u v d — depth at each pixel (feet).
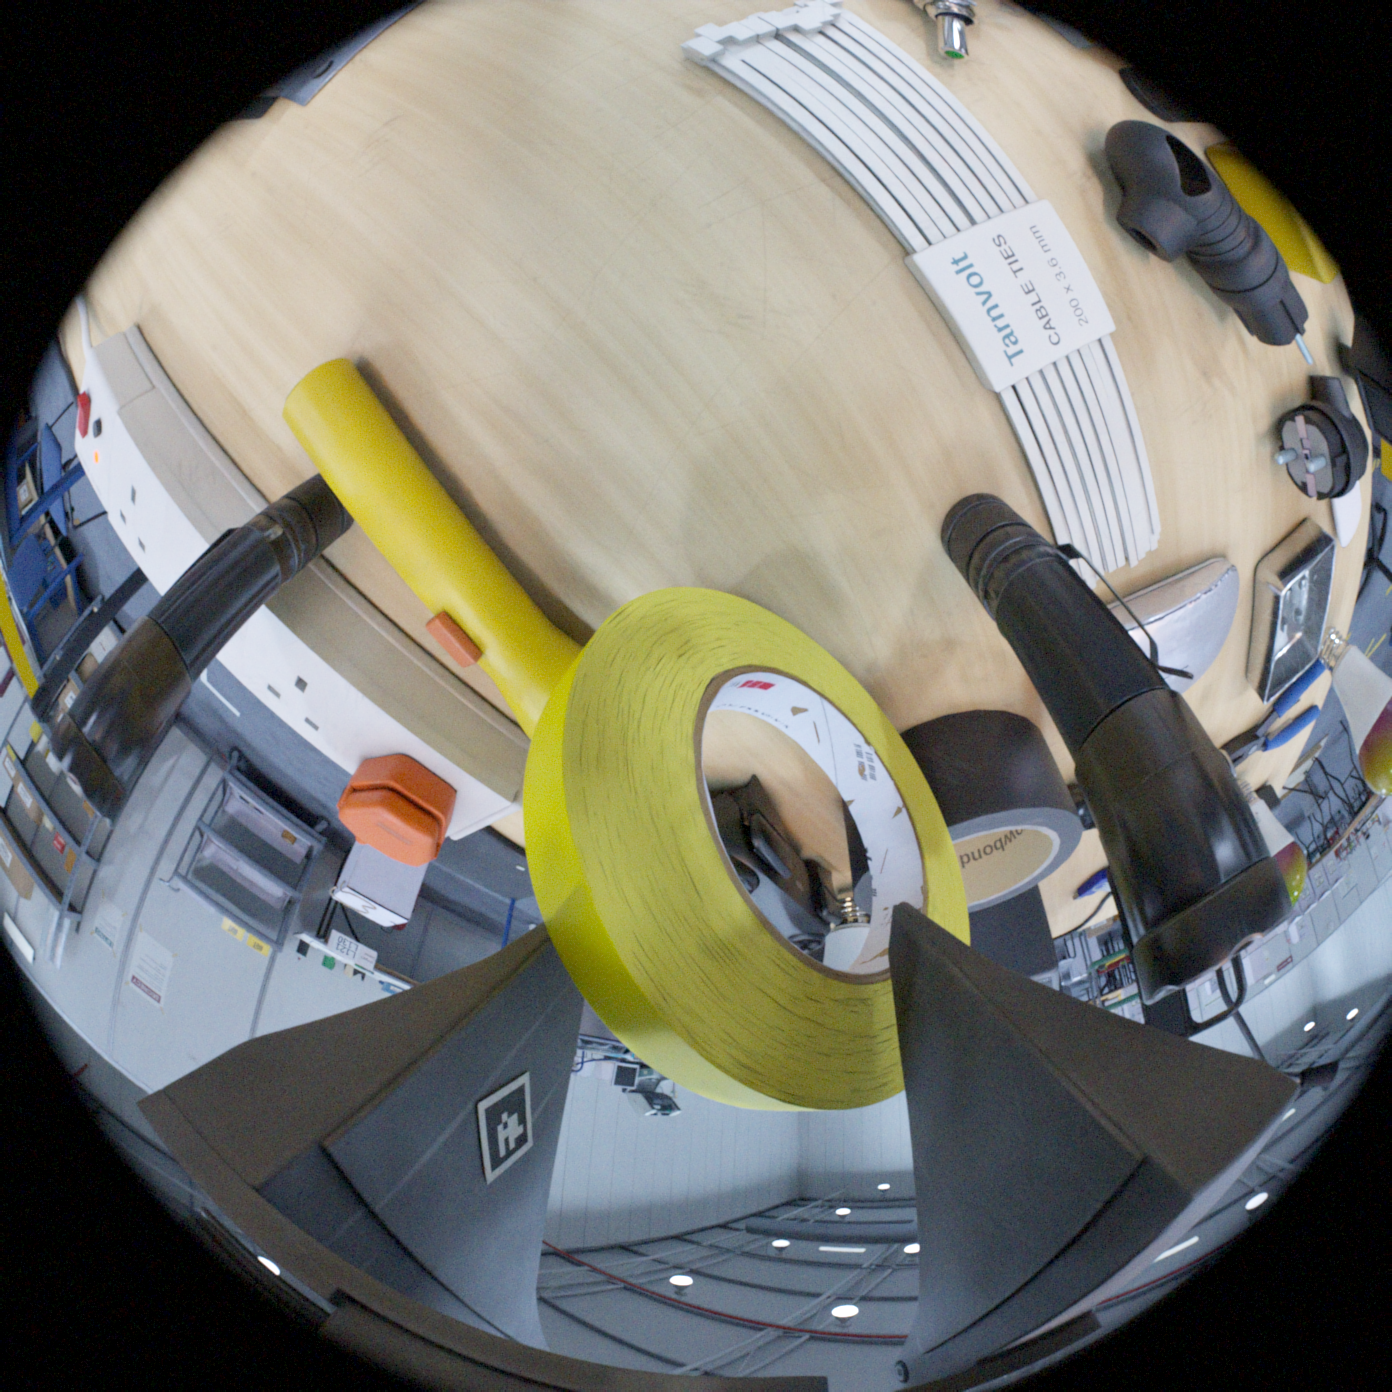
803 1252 27.823
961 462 0.355
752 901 0.244
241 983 4.747
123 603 1.725
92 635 1.334
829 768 0.478
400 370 0.299
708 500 0.402
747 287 0.270
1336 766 5.415
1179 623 0.358
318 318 0.238
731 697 0.409
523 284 0.261
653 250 0.249
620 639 0.296
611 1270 21.292
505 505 0.405
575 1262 21.199
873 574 0.444
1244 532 0.317
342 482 0.293
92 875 2.279
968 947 0.192
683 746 0.278
